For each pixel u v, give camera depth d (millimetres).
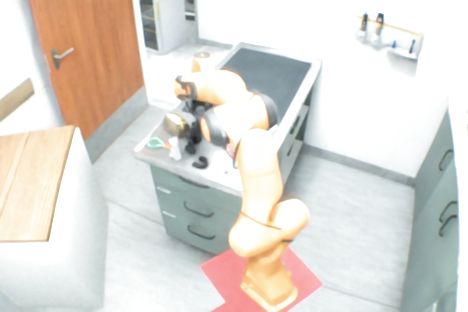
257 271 1091
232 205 1553
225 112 908
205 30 4058
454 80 1807
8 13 1600
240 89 958
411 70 1923
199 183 1551
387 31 1800
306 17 2026
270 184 887
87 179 1888
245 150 864
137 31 2729
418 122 2125
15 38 1728
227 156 1500
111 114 2706
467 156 1463
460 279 1004
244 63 2093
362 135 2414
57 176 1501
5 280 1468
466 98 1833
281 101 1795
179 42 4119
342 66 2140
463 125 1652
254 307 1129
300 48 2192
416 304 1402
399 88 2043
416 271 1614
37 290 1566
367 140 2421
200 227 1815
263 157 863
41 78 2054
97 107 2510
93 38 2217
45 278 1473
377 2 1752
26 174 1504
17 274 1428
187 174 1440
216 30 3995
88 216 1817
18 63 1821
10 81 1805
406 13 1707
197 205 1681
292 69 2049
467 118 1705
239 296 1161
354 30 1896
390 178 2533
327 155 2676
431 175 1945
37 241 1244
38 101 2093
